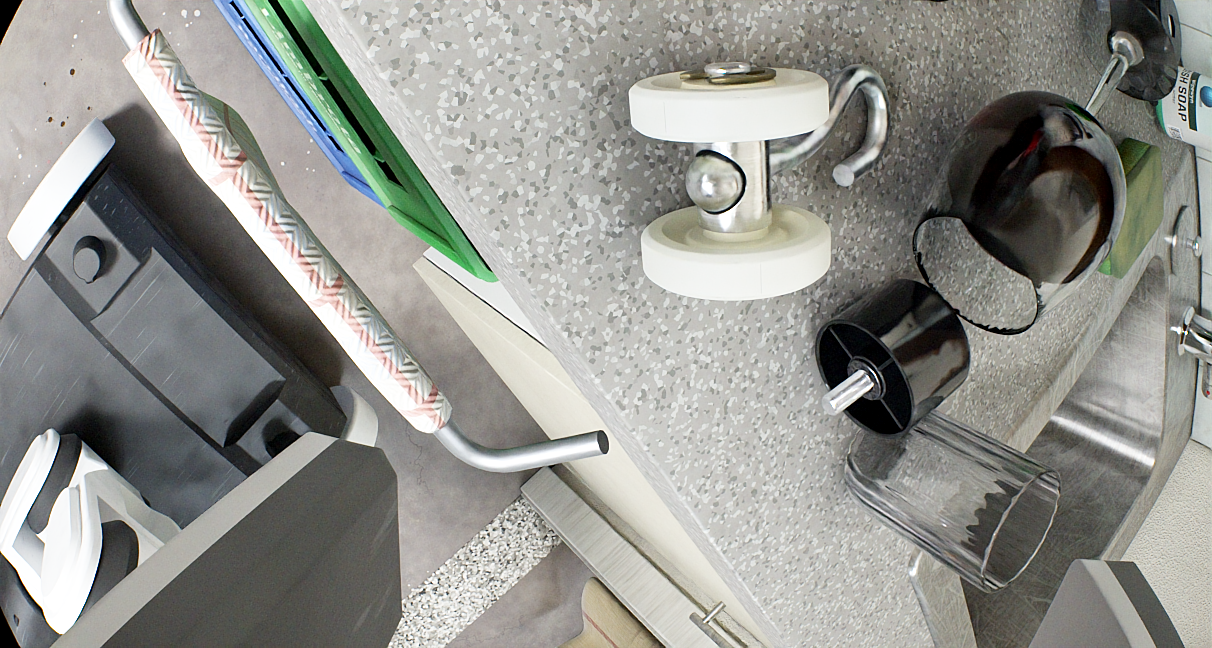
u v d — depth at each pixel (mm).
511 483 1420
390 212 863
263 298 1096
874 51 335
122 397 864
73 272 752
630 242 300
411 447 1296
